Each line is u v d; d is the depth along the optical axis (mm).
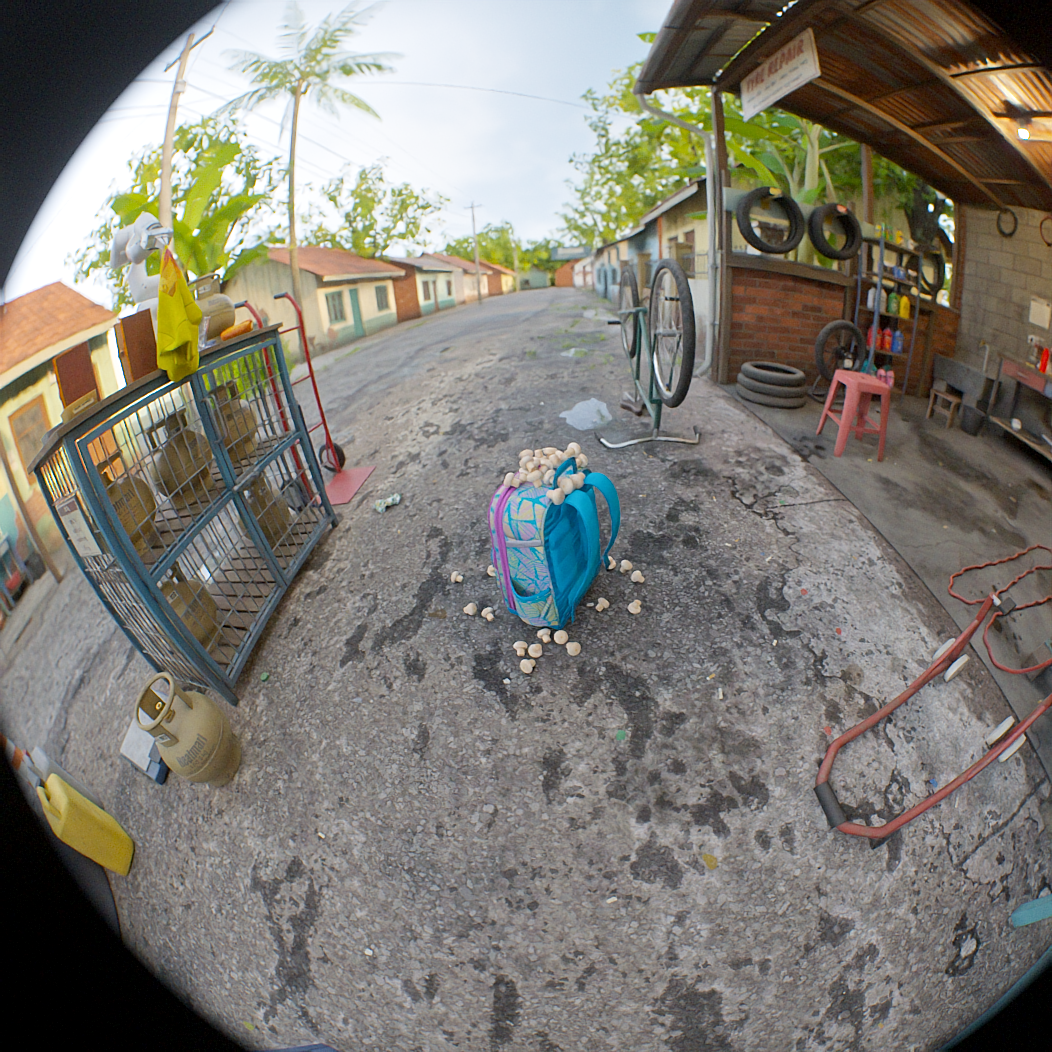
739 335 2919
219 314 804
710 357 3049
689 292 1194
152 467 671
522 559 954
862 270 2595
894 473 1782
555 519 916
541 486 938
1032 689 609
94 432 319
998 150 752
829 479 1731
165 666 709
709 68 1407
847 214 2036
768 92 1161
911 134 1247
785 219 2255
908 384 3187
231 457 1047
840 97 1214
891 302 2388
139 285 488
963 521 1376
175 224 2186
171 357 533
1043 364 1494
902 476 1753
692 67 1364
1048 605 840
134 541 544
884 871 414
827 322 2840
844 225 2218
